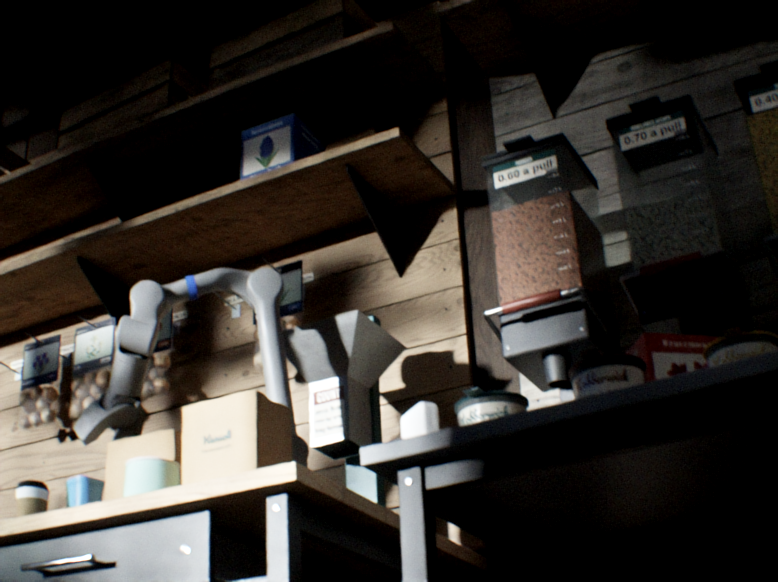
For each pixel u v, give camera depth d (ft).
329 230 9.438
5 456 10.245
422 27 9.910
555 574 7.247
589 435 5.405
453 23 8.739
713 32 8.520
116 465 7.054
